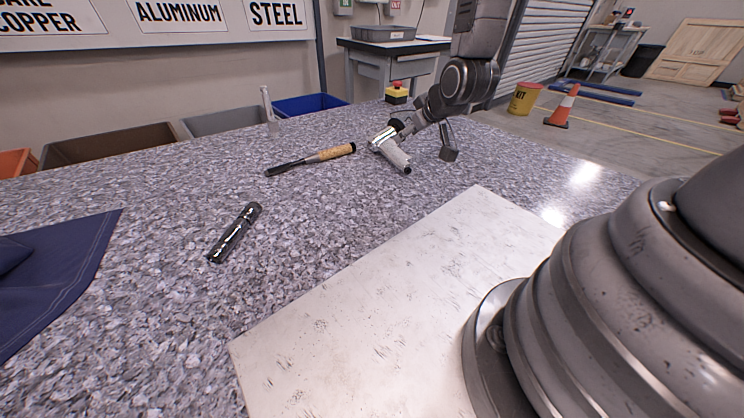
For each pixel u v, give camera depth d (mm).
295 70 1319
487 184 547
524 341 185
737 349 88
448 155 387
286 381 236
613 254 135
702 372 96
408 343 267
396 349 262
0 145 804
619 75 5399
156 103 1008
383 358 255
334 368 246
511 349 195
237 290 326
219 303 311
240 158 593
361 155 629
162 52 944
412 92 1912
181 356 264
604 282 129
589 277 136
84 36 760
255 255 371
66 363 255
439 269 344
